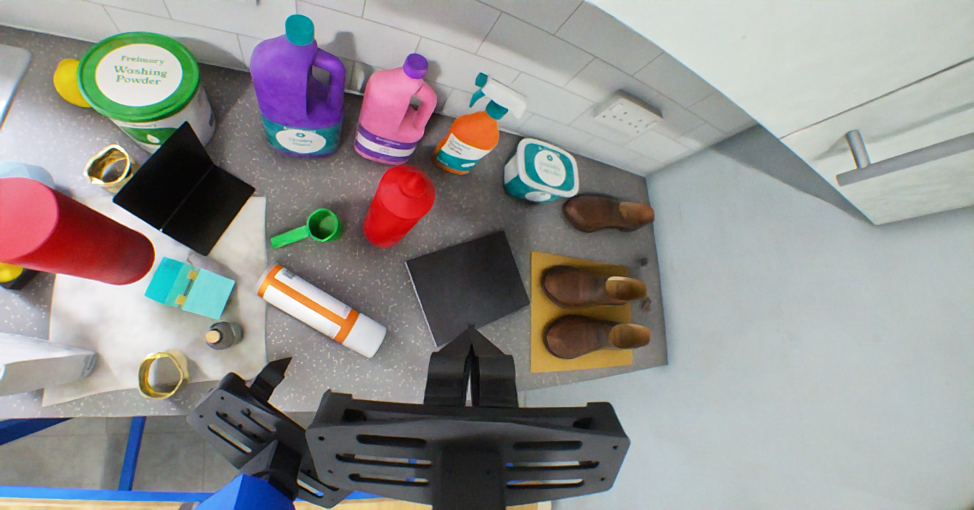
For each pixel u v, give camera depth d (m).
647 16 0.138
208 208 0.466
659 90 0.616
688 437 0.794
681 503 0.774
